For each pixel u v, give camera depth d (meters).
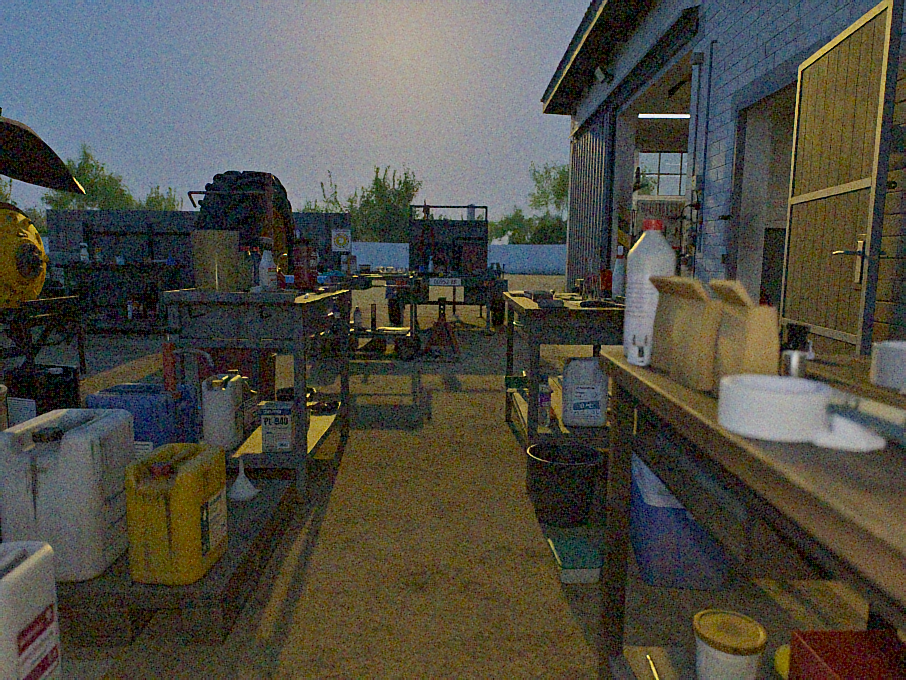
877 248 2.657
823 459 0.546
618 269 3.000
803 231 3.373
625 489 1.163
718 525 0.791
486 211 9.932
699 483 0.920
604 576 1.210
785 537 0.669
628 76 7.202
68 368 3.277
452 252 9.287
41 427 1.647
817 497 0.466
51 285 10.537
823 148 3.157
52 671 1.165
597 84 9.121
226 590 1.599
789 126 4.777
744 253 4.601
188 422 2.081
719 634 1.089
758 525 0.667
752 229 4.579
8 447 1.525
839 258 2.948
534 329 2.543
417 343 6.575
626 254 8.169
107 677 1.260
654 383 0.878
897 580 0.381
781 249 4.894
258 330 2.440
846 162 2.907
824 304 3.091
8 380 3.170
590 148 9.063
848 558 0.429
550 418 2.826
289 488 2.285
